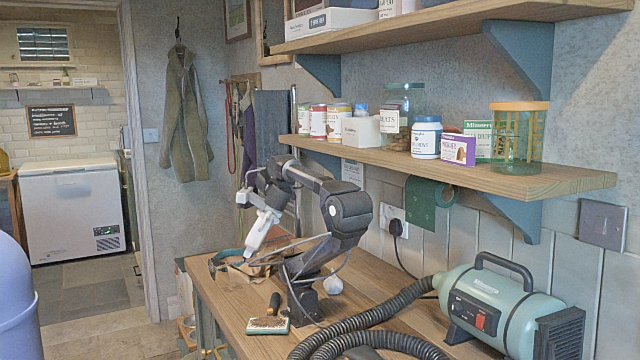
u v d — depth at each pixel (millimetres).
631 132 820
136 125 2824
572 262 948
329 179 1020
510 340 885
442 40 1215
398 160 1050
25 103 4307
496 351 1016
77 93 4477
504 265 963
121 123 4689
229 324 1159
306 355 972
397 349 1019
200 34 2918
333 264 1538
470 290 993
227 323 1164
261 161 2234
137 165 2868
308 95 1958
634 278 842
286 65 2130
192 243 3107
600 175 827
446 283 1050
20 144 4339
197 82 2847
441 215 1290
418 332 1102
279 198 1178
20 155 4353
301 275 1146
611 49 836
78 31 4403
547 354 844
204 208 3105
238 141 2665
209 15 2924
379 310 1136
